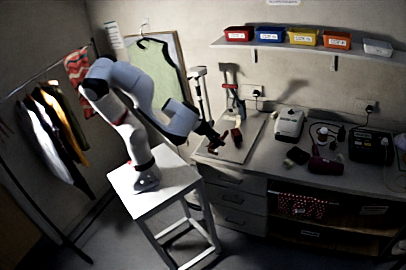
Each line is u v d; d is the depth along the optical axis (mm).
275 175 1259
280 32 1211
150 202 1209
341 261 1498
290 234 1700
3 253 1478
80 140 1727
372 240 1455
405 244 1262
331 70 1343
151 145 2744
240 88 1773
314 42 1154
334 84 1399
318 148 1348
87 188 1784
